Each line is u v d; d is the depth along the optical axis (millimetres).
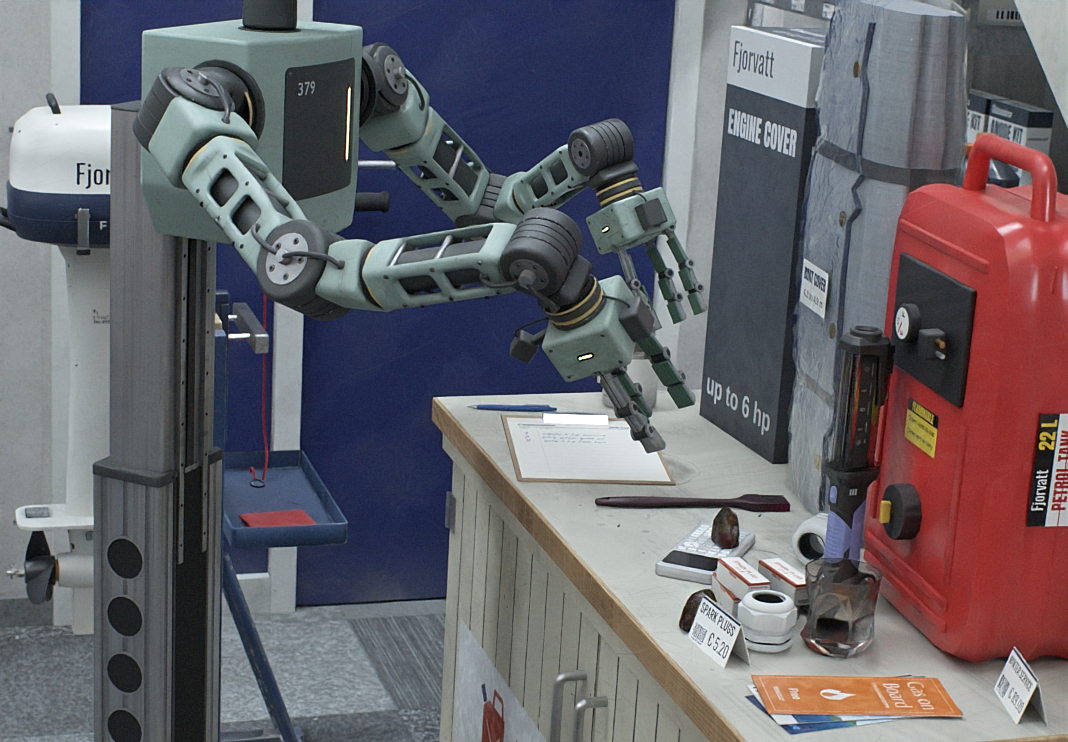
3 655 4405
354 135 2745
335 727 4156
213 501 2933
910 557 2378
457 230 2143
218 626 2995
